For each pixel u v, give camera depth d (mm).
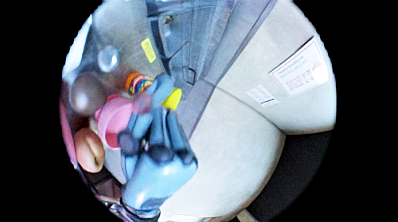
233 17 191
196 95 760
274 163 665
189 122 694
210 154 647
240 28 228
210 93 778
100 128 61
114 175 358
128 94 151
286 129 689
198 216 336
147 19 80
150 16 112
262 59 307
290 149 574
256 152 692
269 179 579
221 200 482
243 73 482
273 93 446
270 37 175
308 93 173
